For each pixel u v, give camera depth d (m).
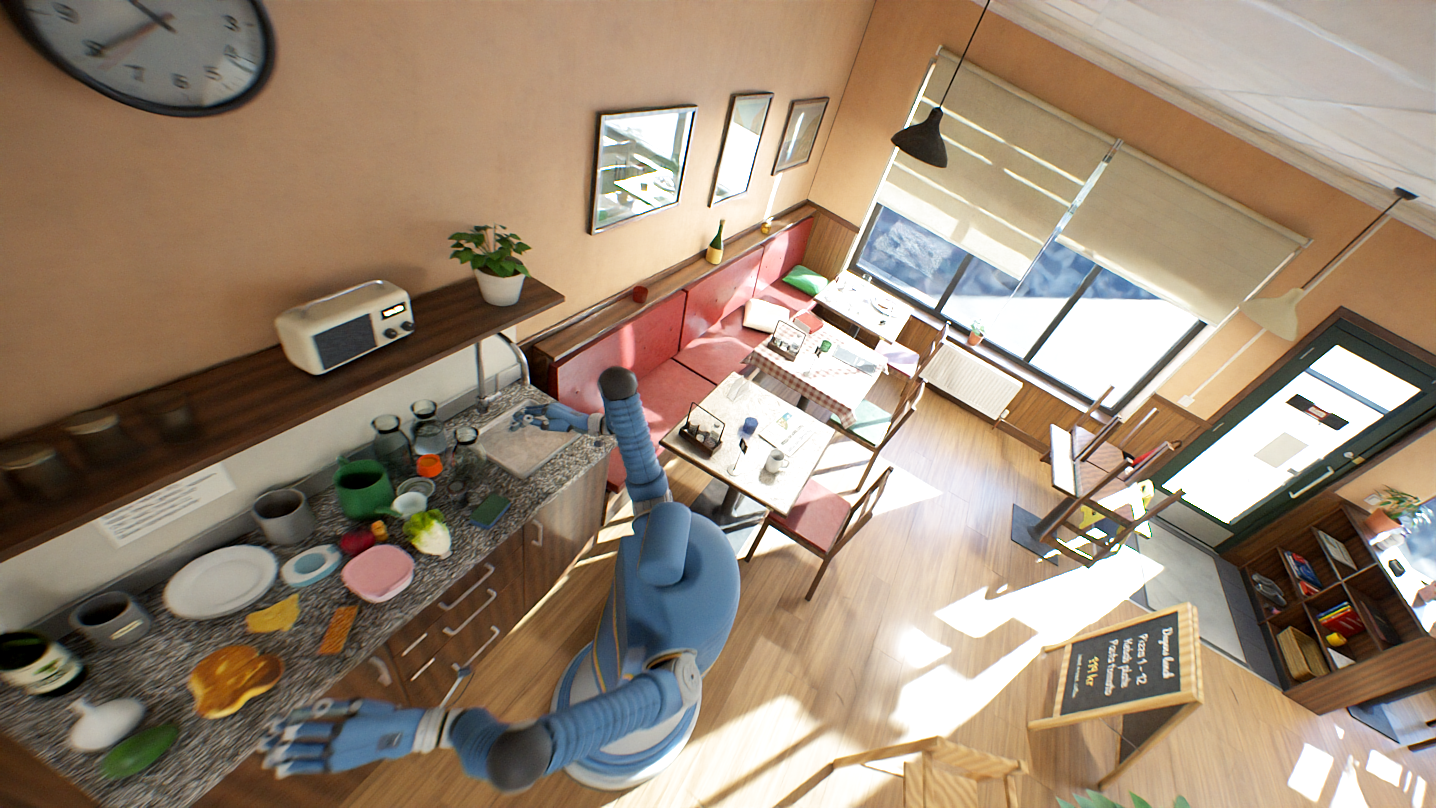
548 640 2.289
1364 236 3.278
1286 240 3.406
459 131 1.423
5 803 1.266
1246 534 4.581
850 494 3.595
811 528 2.690
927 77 3.720
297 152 1.125
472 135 1.462
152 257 1.006
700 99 2.345
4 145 0.795
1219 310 3.741
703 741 2.233
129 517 1.163
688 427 2.497
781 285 4.418
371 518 1.554
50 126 0.823
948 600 3.256
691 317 3.147
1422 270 3.262
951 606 3.231
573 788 1.969
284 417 1.152
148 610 1.242
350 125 1.187
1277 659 3.949
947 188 3.989
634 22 1.775
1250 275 3.570
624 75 1.859
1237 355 3.865
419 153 1.357
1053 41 3.338
